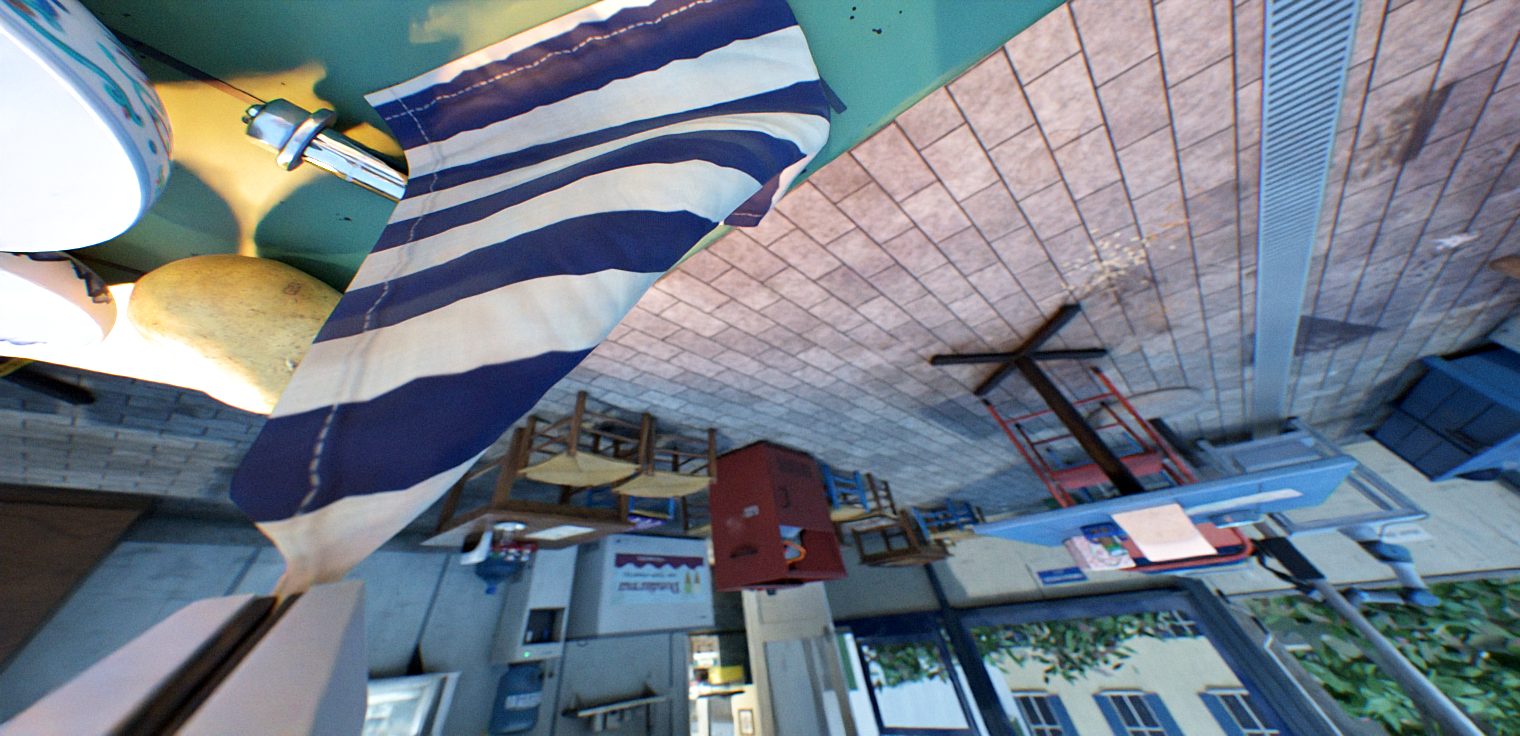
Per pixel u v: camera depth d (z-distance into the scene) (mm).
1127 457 1581
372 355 77
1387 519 2188
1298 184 1058
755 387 1705
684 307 1258
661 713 3468
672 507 2332
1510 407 1792
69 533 1868
